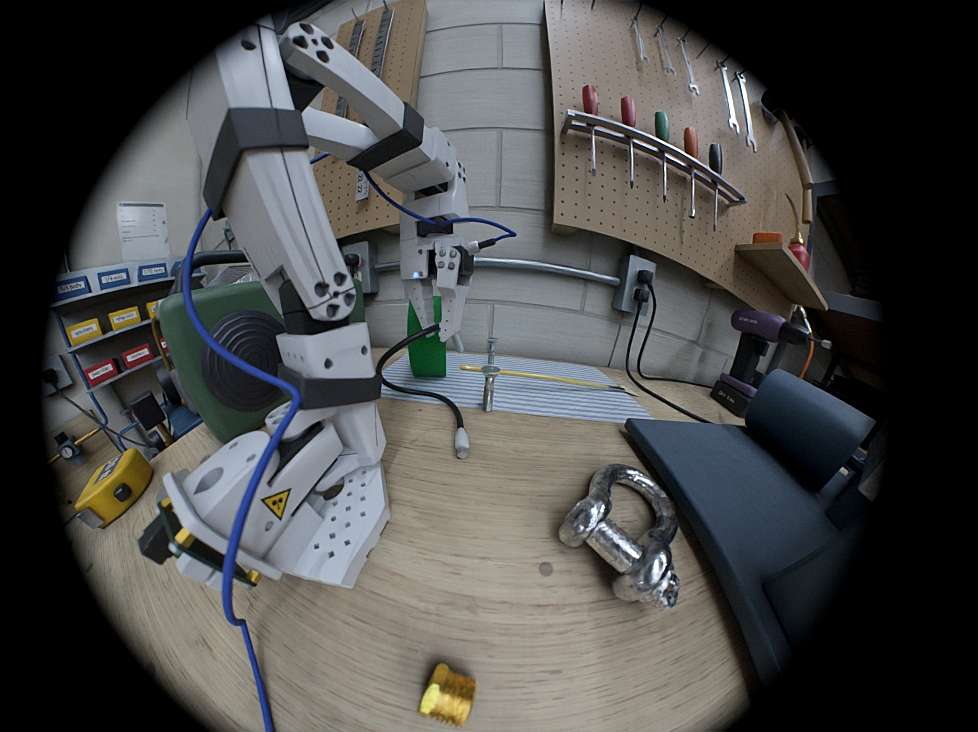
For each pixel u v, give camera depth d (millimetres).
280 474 56
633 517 93
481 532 97
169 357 181
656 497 92
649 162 126
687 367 348
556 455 155
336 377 72
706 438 126
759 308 160
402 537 91
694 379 357
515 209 277
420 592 65
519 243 309
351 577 61
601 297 330
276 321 155
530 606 59
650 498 97
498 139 198
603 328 360
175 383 162
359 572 68
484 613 57
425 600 62
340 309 66
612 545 64
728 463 89
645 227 198
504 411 216
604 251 282
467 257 142
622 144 124
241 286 105
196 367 77
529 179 238
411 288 166
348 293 69
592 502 77
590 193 195
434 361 239
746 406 172
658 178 137
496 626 51
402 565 77
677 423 156
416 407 217
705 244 165
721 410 220
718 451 106
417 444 164
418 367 244
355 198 241
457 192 108
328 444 85
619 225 212
